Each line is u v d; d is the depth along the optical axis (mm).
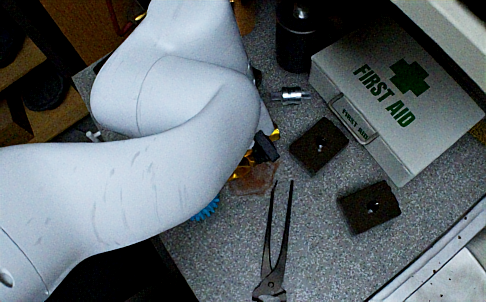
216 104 228
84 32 1156
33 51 1211
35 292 162
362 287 509
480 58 140
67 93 1576
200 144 213
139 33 287
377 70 542
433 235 524
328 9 677
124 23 1234
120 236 205
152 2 294
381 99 524
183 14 280
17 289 151
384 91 529
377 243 528
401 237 528
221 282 526
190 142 207
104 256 1456
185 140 205
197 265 536
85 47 1211
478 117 505
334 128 555
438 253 513
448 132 500
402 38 559
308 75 630
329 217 546
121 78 270
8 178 162
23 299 155
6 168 165
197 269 534
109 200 187
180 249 546
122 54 280
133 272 1428
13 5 943
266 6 689
